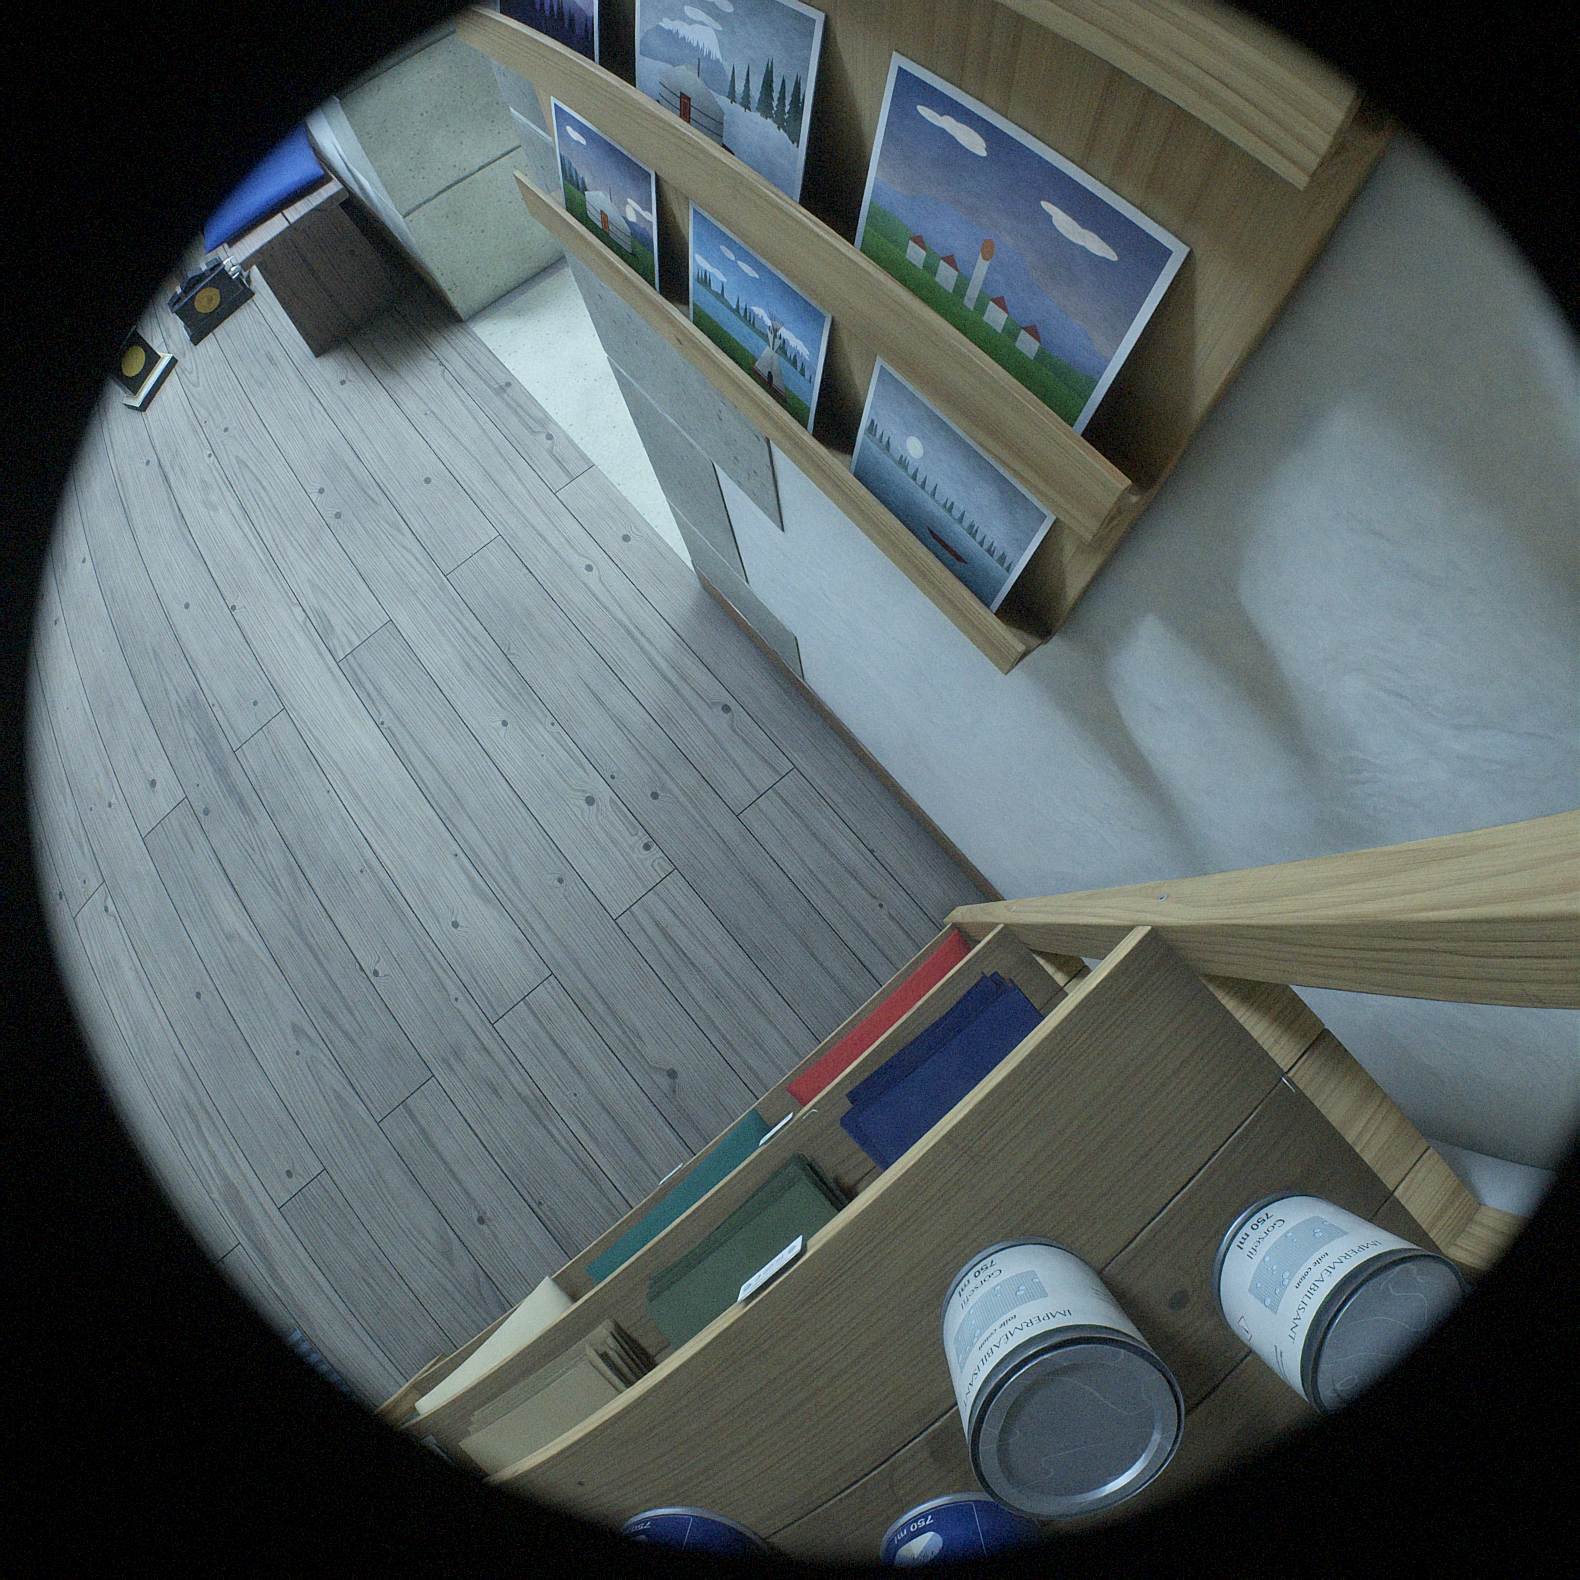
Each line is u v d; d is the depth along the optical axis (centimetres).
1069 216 24.7
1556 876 17.5
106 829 145.6
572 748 151.6
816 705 148.2
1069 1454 27.7
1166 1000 43.6
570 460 169.2
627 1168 131.3
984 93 23.8
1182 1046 42.9
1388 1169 40.8
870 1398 37.7
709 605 160.0
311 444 171.0
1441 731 29.1
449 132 138.1
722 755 151.5
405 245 170.3
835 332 44.0
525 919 142.7
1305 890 30.7
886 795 149.7
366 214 188.2
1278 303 21.5
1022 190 25.4
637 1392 37.8
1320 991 54.9
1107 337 26.7
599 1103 134.2
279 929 141.2
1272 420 26.2
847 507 50.3
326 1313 121.5
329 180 138.3
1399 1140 41.2
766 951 141.7
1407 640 27.7
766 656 156.2
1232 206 20.2
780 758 151.4
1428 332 19.2
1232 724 41.7
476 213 158.8
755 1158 80.5
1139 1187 40.8
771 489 78.4
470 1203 128.9
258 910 142.1
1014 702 65.9
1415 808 33.4
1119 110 20.6
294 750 150.9
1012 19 20.6
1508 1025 37.0
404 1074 134.7
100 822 145.9
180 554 163.4
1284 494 28.1
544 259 182.3
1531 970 18.8
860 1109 76.4
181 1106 130.9
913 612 70.6
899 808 149.0
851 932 142.8
